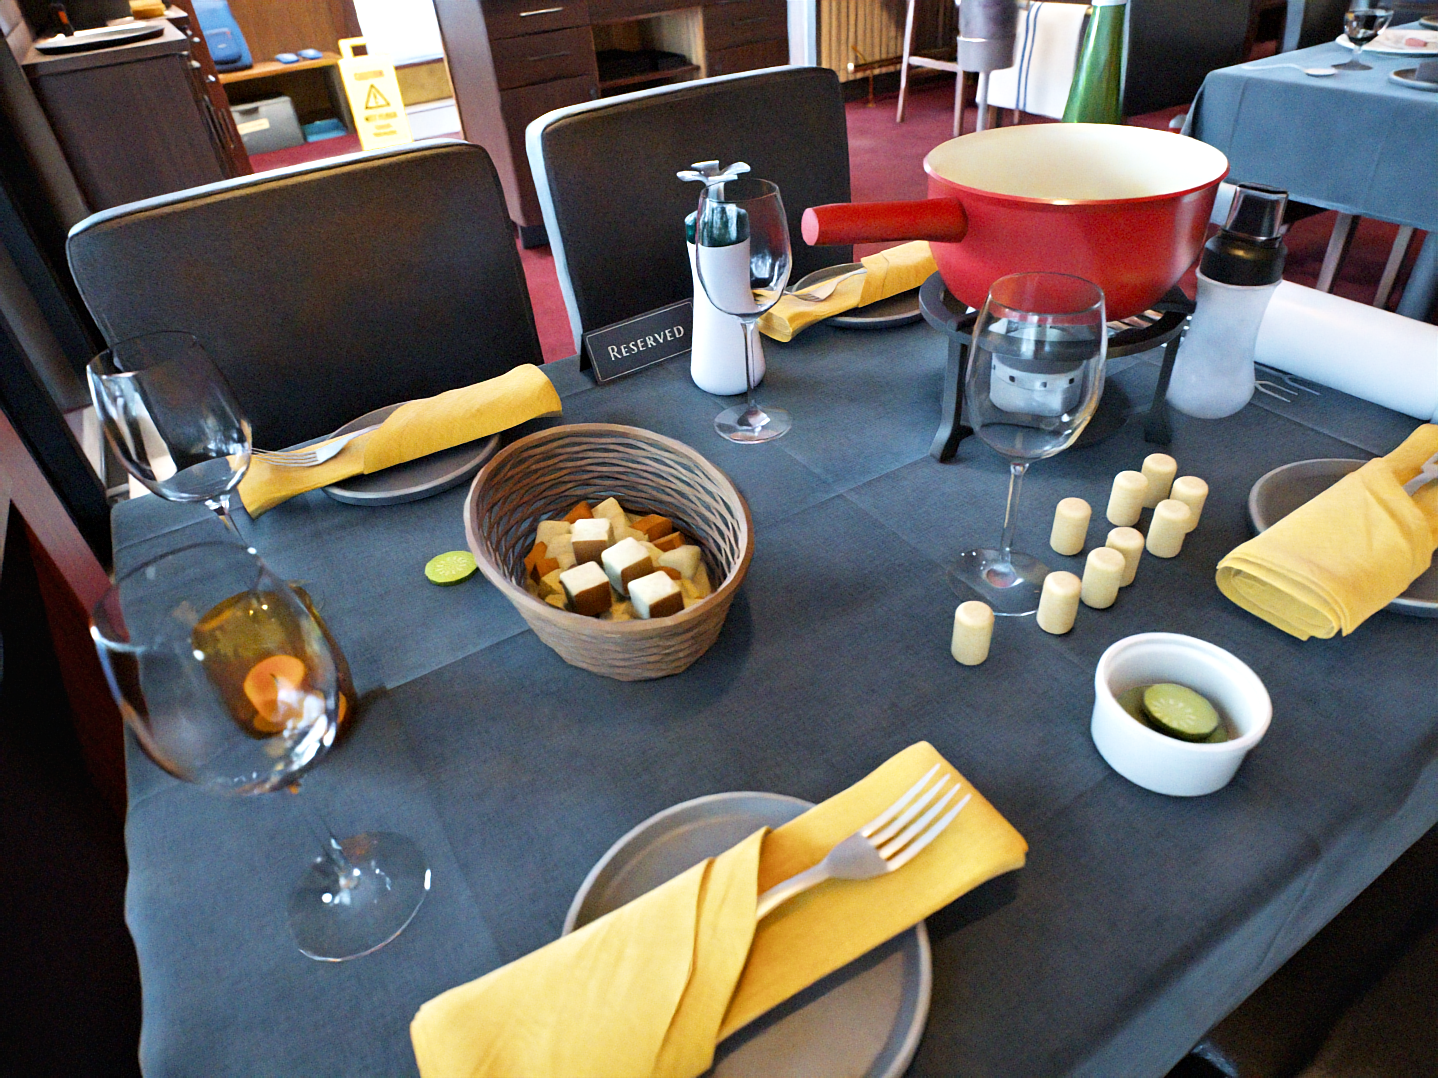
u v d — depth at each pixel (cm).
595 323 117.5
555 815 47.4
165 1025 39.7
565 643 52.9
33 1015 70.3
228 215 90.2
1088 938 39.8
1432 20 205.9
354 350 100.6
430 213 99.5
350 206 95.3
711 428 79.0
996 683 52.4
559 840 46.1
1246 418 73.5
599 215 111.6
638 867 43.2
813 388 83.5
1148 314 89.3
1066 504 59.6
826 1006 37.2
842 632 56.9
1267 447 69.8
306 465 72.8
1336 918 66.5
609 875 42.6
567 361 92.5
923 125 464.7
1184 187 65.3
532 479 65.5
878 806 42.9
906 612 57.9
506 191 346.1
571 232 111.0
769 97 116.7
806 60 508.0
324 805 49.1
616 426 65.5
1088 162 71.0
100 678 98.5
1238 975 47.3
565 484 73.5
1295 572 51.4
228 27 515.9
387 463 73.5
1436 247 191.7
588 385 87.7
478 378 109.6
